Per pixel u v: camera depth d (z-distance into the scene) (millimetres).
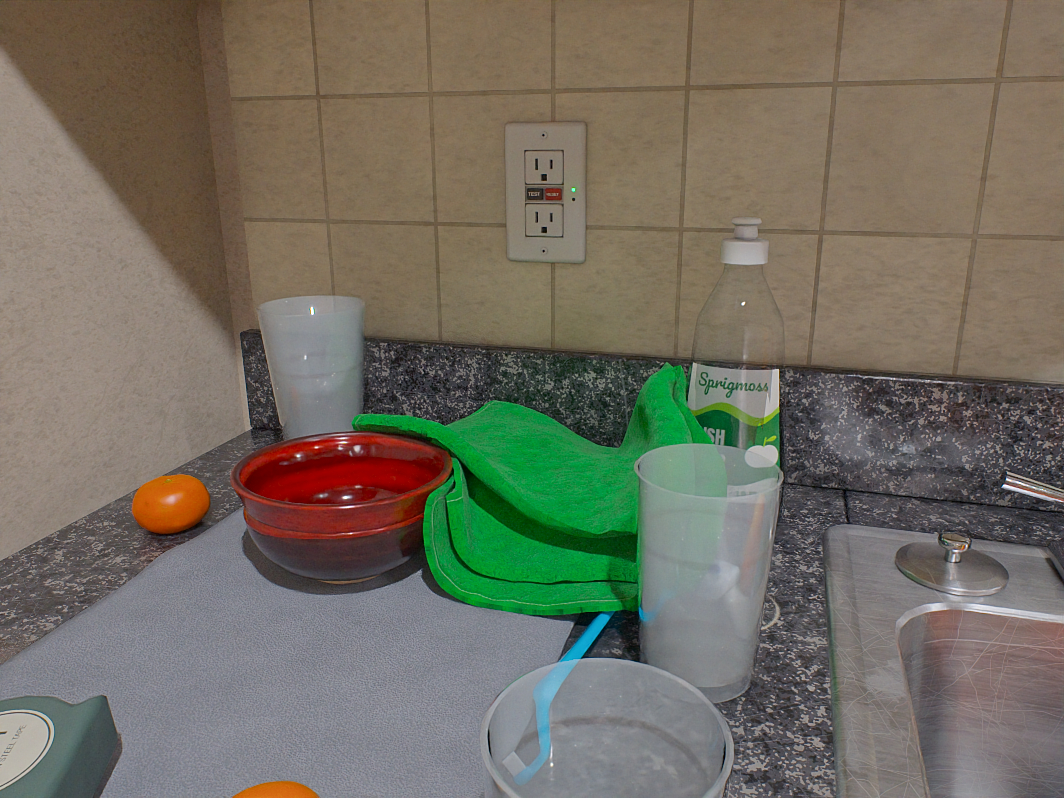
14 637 488
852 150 620
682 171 660
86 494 679
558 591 508
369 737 401
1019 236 604
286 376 813
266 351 812
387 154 729
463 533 531
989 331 628
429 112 707
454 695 430
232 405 851
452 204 725
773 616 504
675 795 367
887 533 601
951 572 534
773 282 664
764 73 623
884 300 644
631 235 687
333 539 492
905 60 594
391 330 778
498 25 670
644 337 708
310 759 386
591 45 653
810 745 397
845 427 668
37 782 325
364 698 430
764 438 600
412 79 703
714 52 629
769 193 646
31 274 613
